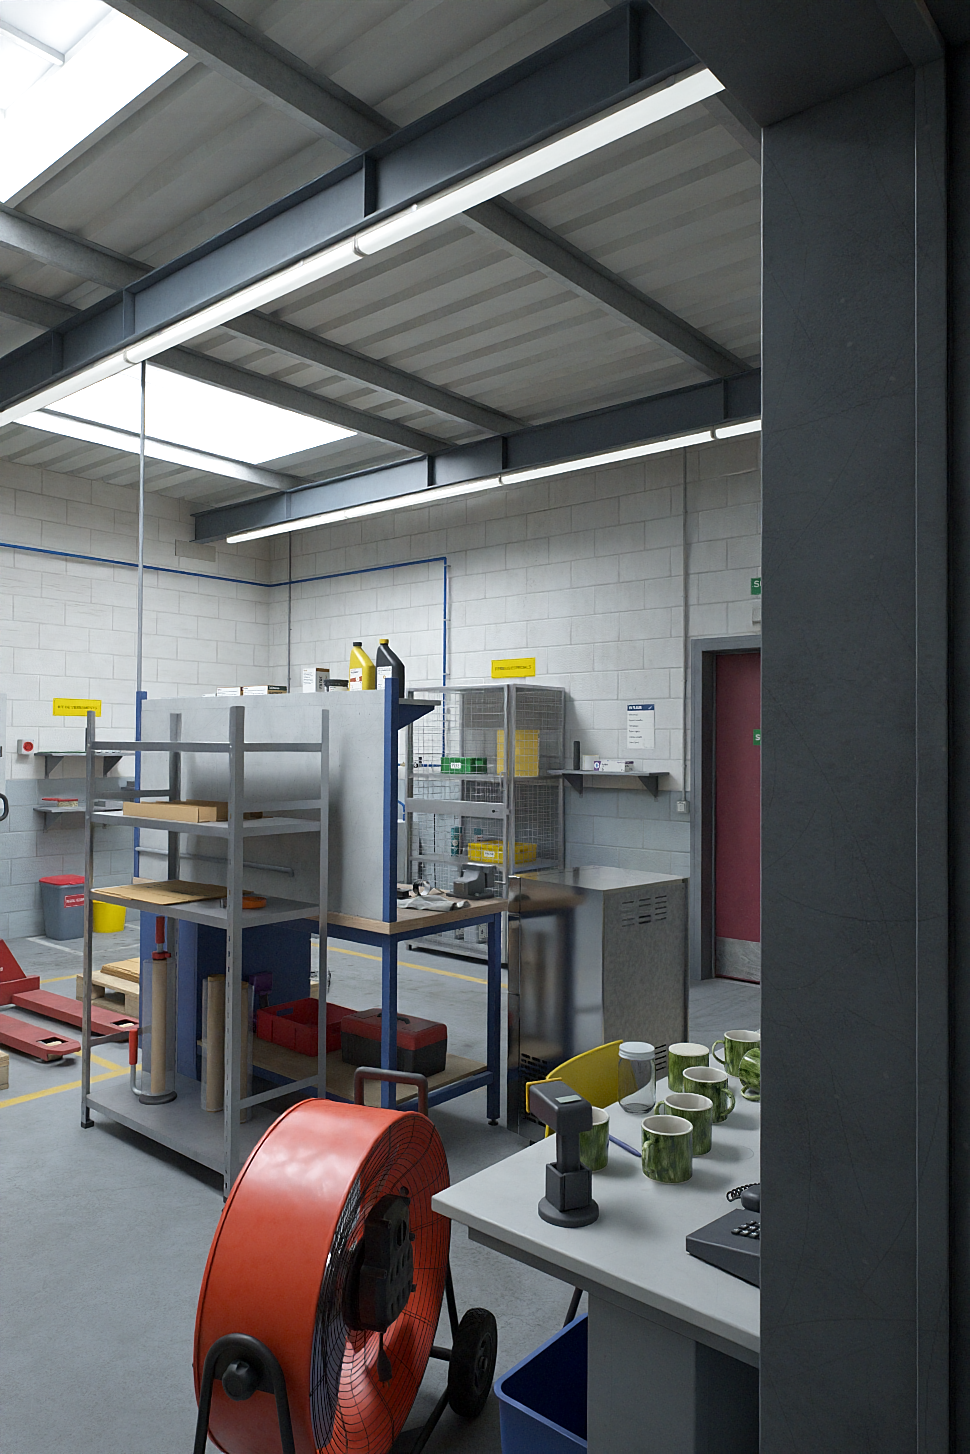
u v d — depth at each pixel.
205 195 3.735
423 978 6.188
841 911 0.874
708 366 5.102
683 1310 1.333
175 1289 2.666
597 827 6.716
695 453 6.282
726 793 6.271
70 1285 2.682
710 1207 1.608
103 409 6.425
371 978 6.179
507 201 3.754
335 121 3.152
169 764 4.085
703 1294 1.354
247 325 4.738
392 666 3.540
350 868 3.502
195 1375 1.699
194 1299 2.619
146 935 4.409
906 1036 0.836
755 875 6.132
